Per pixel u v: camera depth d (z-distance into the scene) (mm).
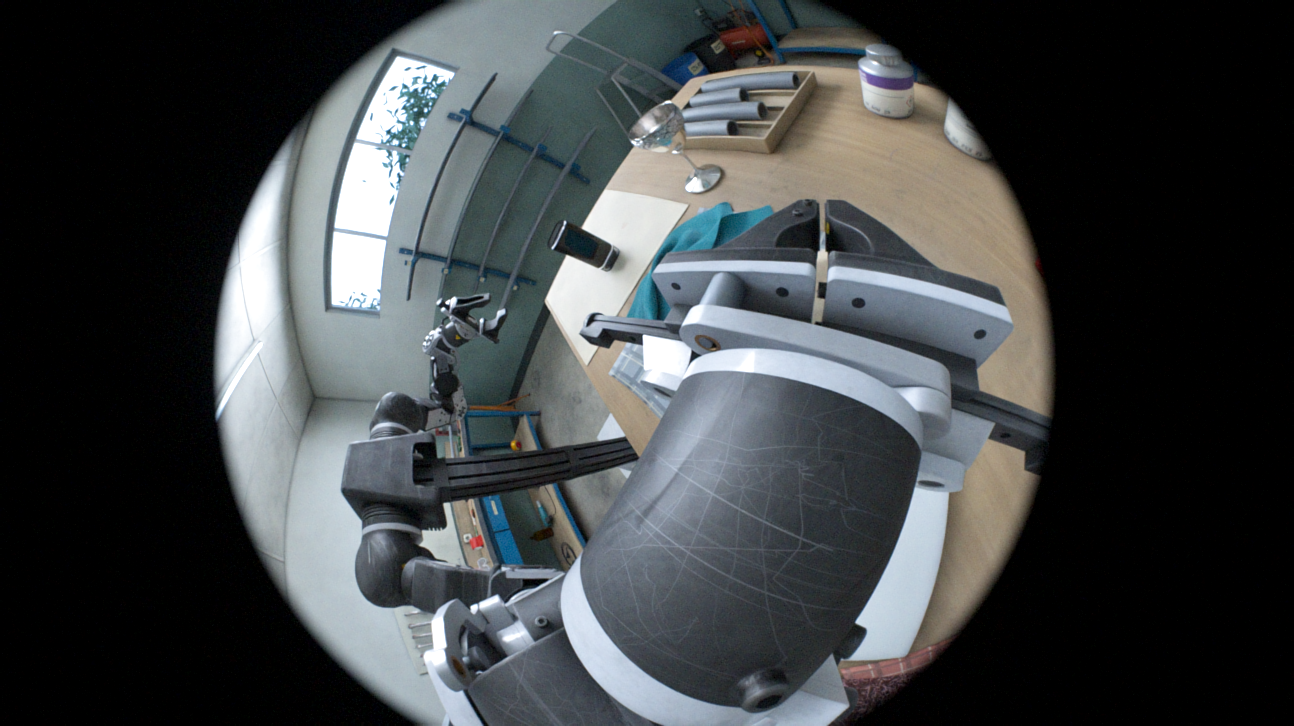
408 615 560
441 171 875
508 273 1841
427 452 324
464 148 903
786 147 178
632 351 344
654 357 70
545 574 125
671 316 67
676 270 56
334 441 1021
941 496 64
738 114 195
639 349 335
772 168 197
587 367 423
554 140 1199
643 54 781
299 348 741
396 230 990
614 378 369
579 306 459
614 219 409
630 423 338
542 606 72
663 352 69
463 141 859
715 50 663
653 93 1025
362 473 170
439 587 122
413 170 787
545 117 1017
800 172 173
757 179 214
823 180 156
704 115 234
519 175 1252
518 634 57
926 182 68
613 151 1479
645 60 836
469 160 992
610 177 1664
